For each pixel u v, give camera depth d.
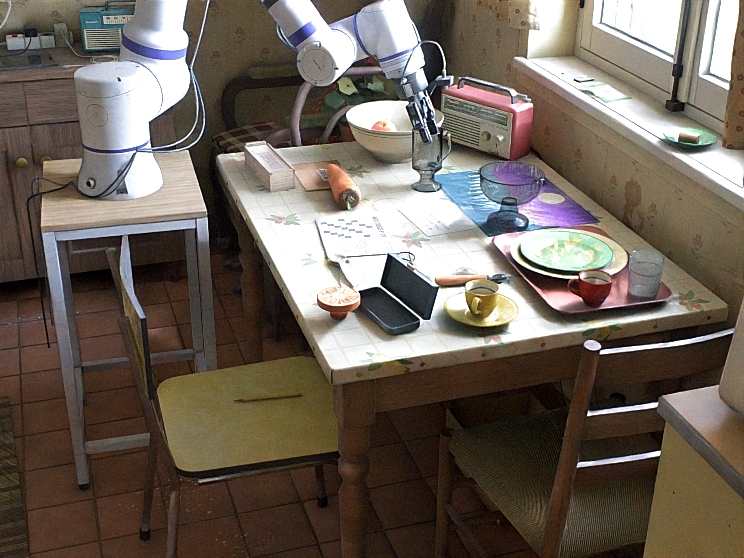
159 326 3.425
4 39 3.479
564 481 1.726
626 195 2.447
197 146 3.849
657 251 2.229
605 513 1.916
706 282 2.186
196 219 2.422
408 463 2.789
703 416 1.488
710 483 1.459
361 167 2.650
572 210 2.418
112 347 3.303
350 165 2.661
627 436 2.133
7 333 3.373
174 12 2.494
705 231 2.166
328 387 2.280
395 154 2.626
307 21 2.273
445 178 2.587
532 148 2.737
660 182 2.303
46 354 3.261
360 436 1.931
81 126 2.443
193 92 3.756
